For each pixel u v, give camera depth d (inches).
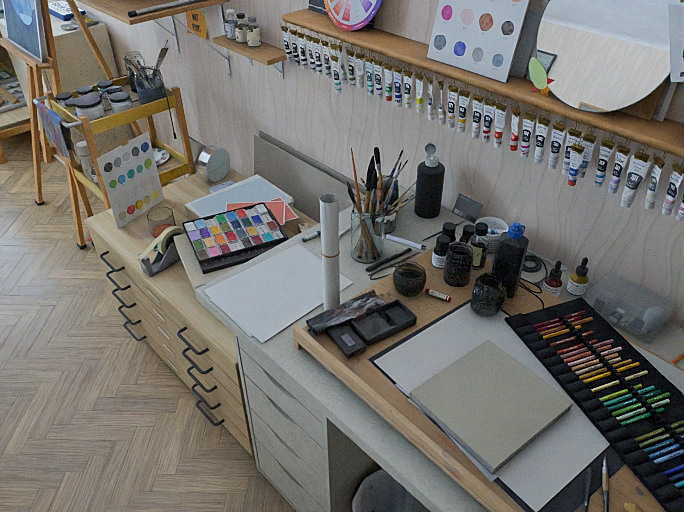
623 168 46.81
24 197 126.38
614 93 46.43
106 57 121.68
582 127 53.01
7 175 133.81
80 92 94.23
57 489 73.05
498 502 38.05
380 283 56.47
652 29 43.66
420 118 67.17
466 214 67.33
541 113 55.45
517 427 42.48
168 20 100.41
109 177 77.85
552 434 42.88
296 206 91.76
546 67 50.07
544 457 41.41
